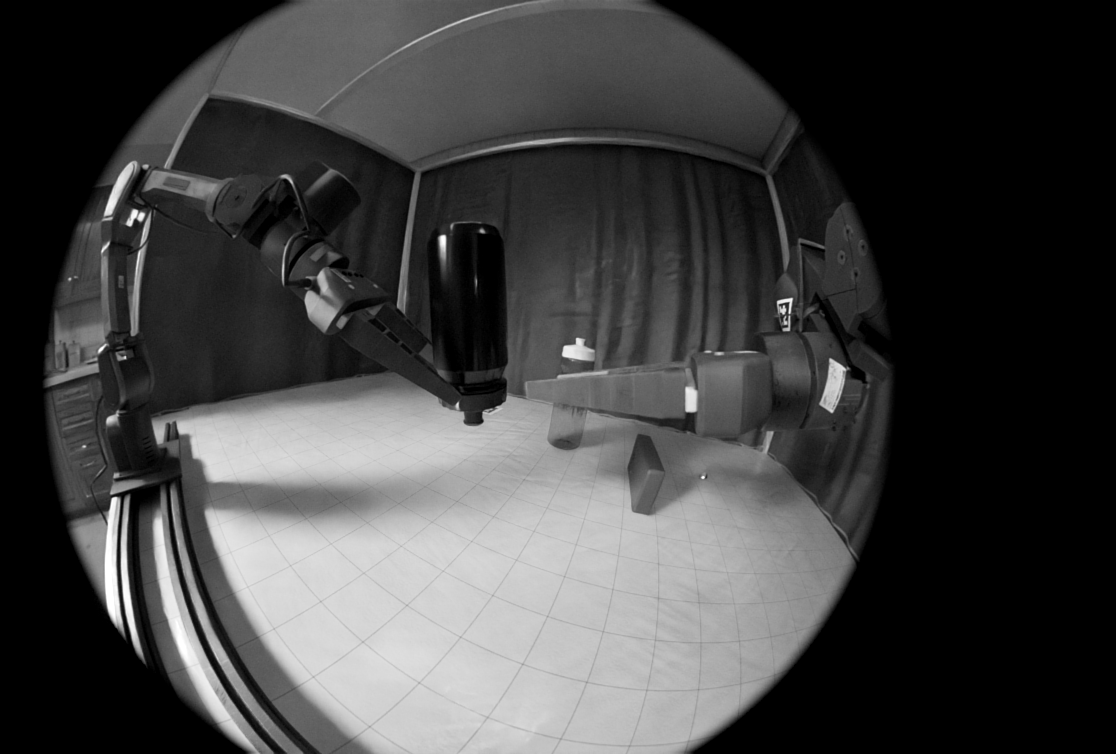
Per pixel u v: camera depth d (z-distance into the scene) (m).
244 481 0.273
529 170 0.731
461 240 0.200
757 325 0.454
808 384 0.054
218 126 0.218
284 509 0.250
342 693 0.074
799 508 0.178
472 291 0.213
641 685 0.072
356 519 0.269
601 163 0.606
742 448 0.492
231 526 0.189
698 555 0.195
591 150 0.600
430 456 0.448
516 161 0.745
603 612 0.158
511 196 0.785
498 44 0.442
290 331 0.711
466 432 0.568
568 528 0.283
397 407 0.685
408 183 0.947
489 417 0.675
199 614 0.062
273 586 0.145
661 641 0.107
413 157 1.569
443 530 0.274
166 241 0.275
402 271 1.048
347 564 0.201
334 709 0.058
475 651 0.131
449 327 0.225
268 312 0.625
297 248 0.186
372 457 0.419
